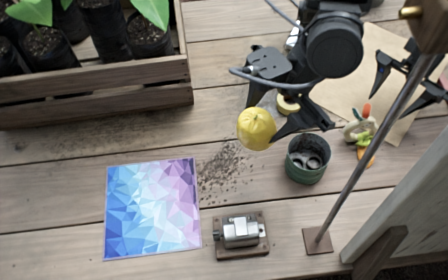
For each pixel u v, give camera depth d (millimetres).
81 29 992
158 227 790
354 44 440
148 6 587
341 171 843
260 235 758
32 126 901
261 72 483
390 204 506
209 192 827
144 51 789
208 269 750
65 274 753
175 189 830
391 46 1009
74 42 1009
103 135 903
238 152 871
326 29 437
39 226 801
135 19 805
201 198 820
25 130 916
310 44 449
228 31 1055
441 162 384
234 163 858
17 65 803
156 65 789
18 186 846
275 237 776
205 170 851
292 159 840
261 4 1101
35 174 859
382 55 826
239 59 1005
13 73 798
